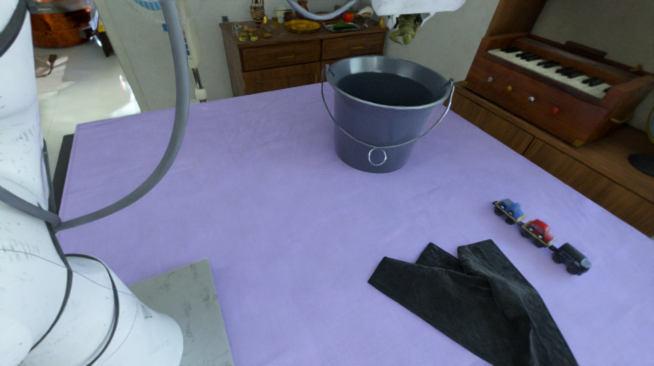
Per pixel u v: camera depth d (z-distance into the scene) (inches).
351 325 19.72
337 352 18.46
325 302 20.78
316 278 22.10
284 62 70.78
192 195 27.70
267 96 42.99
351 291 21.49
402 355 18.53
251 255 23.27
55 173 29.08
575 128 36.40
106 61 122.21
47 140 81.31
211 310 19.33
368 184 30.11
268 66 69.70
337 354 18.38
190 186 28.56
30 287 6.87
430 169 32.44
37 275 7.23
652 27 37.79
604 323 20.72
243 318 19.68
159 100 79.63
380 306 20.78
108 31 64.66
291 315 19.99
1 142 7.86
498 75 43.01
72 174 28.93
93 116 91.33
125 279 21.26
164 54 73.08
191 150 32.71
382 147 27.94
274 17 72.40
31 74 6.75
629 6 39.06
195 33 46.19
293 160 32.35
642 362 18.96
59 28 123.88
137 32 67.63
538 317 20.62
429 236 25.59
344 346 18.74
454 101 50.55
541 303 21.39
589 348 19.43
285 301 20.69
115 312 11.86
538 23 48.83
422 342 19.16
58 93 100.66
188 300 19.73
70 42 130.44
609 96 32.66
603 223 27.80
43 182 9.55
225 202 27.26
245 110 39.72
